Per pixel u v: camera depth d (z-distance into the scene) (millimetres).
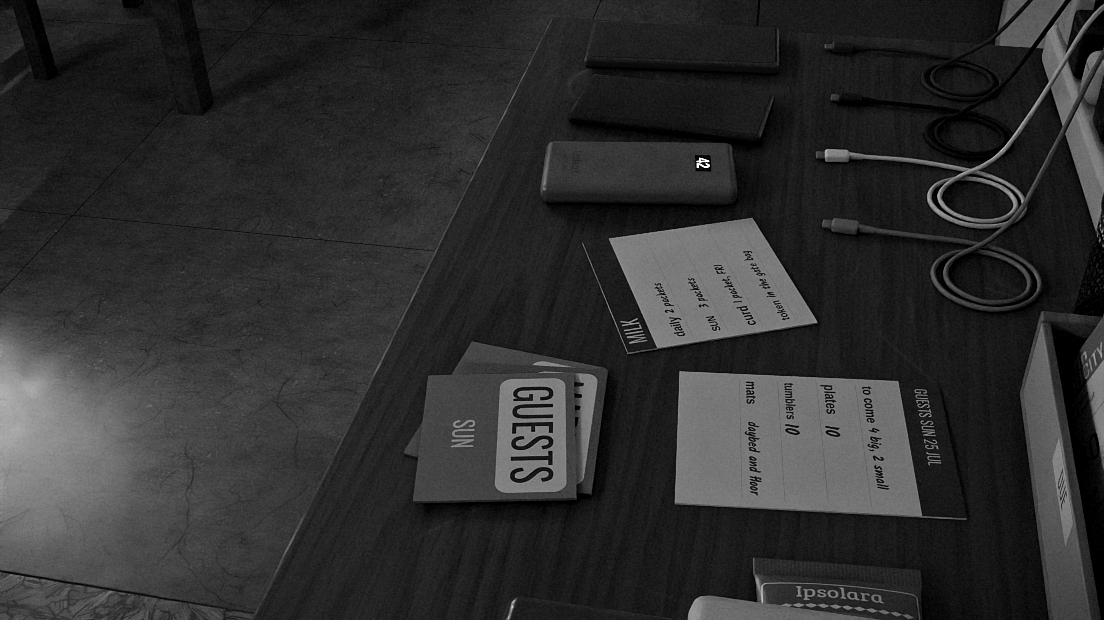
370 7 2986
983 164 868
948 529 617
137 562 1597
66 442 1784
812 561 603
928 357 724
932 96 980
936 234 825
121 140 2497
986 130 934
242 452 1757
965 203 854
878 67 1023
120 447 1772
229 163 2409
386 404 705
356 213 2250
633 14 2907
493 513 635
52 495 1699
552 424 681
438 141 2452
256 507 1670
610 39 1056
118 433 1796
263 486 1702
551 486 643
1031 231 825
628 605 585
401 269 2105
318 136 2484
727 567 602
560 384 707
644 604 586
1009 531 615
